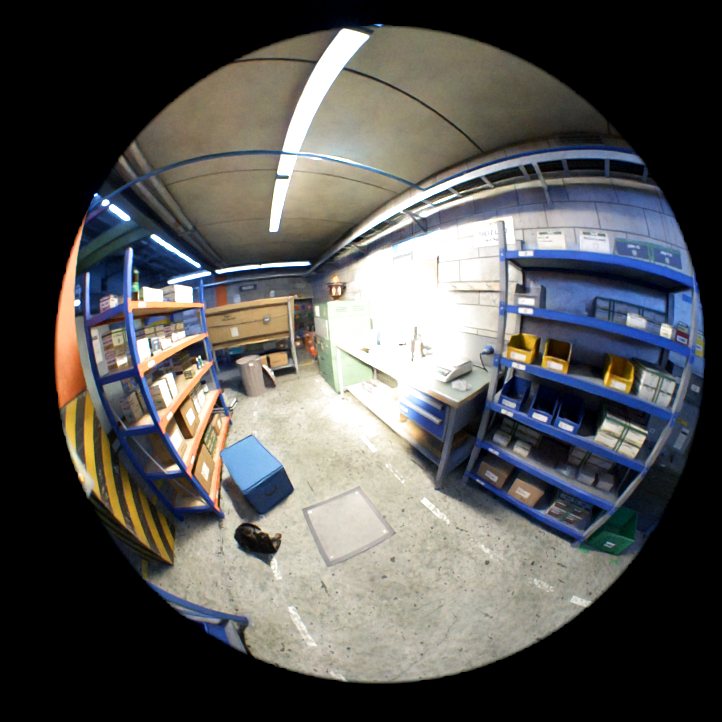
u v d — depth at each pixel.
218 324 2.703
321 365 3.364
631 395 0.304
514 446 0.943
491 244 1.151
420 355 1.468
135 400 0.474
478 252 1.272
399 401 1.463
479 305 1.391
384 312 2.575
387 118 0.621
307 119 0.489
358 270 2.990
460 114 0.483
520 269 0.971
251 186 1.153
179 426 0.841
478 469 1.221
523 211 0.841
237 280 4.354
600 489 0.376
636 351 0.380
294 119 0.459
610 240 0.387
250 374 2.621
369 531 0.917
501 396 0.976
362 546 0.803
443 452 1.120
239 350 4.441
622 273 0.357
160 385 0.651
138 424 0.432
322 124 0.625
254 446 1.278
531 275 0.957
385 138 0.848
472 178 0.827
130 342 0.366
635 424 0.267
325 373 3.209
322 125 0.636
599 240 0.349
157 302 0.616
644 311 0.256
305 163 1.061
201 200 0.963
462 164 1.049
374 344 2.259
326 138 0.789
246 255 3.364
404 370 1.409
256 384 2.730
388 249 2.230
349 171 1.302
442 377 1.164
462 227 1.317
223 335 2.900
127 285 0.294
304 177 1.281
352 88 0.326
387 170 1.315
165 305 0.723
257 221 1.981
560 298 0.818
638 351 0.366
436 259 1.636
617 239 0.258
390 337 2.526
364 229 2.055
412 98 0.414
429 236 1.638
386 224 1.917
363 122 0.658
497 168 0.653
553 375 0.679
